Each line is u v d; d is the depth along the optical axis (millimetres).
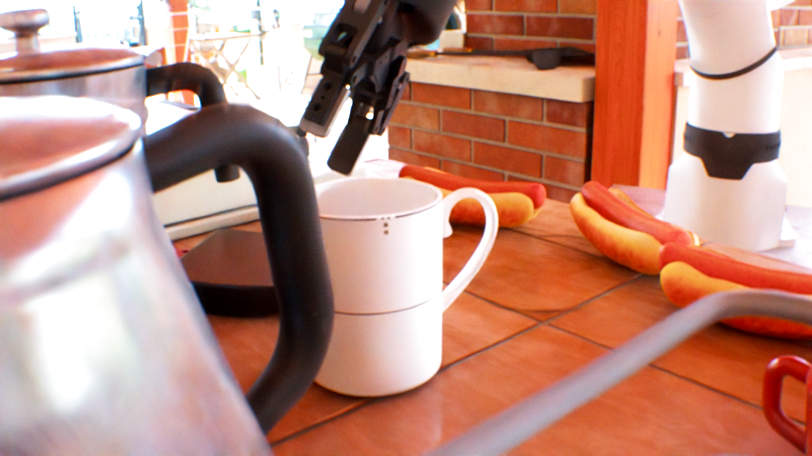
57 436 125
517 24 2220
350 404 340
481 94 2019
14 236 121
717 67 800
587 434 310
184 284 174
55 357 127
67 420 127
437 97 2156
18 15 298
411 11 528
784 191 839
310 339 272
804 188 2445
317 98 486
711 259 403
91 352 133
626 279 477
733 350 377
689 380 352
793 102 2217
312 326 271
